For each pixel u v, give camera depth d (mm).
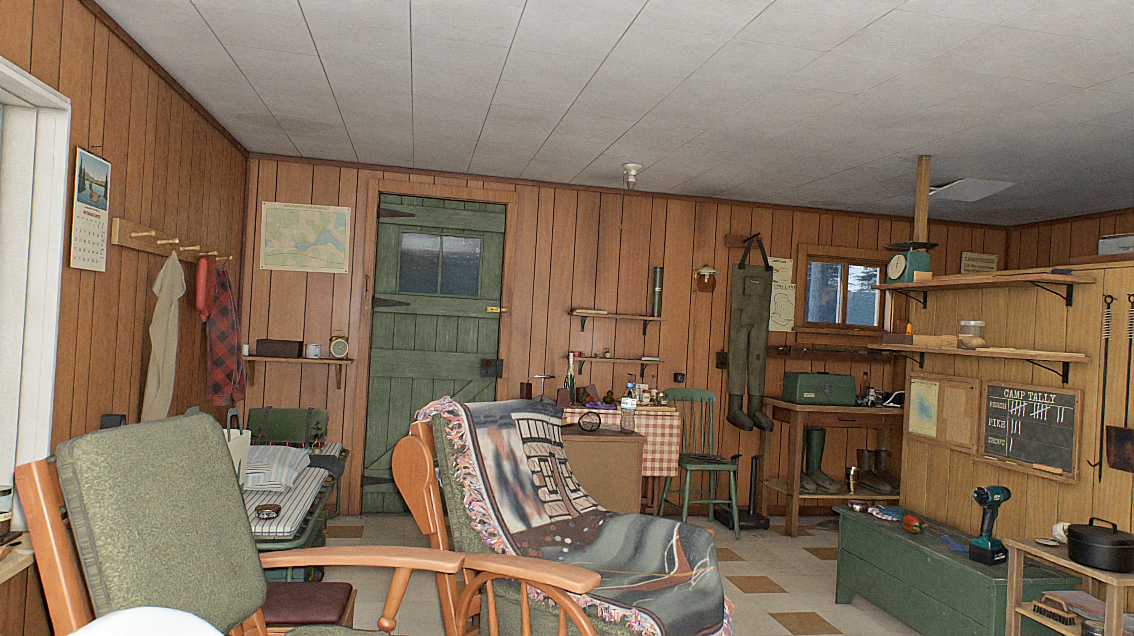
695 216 4845
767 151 3563
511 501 2173
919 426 3369
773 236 4962
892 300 5150
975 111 2793
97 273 2376
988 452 2965
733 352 4696
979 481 3017
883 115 2902
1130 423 2406
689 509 4838
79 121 2197
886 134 3163
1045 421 2710
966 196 4178
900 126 3037
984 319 3039
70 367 2229
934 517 3258
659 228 4793
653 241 4785
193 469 1649
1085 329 2584
